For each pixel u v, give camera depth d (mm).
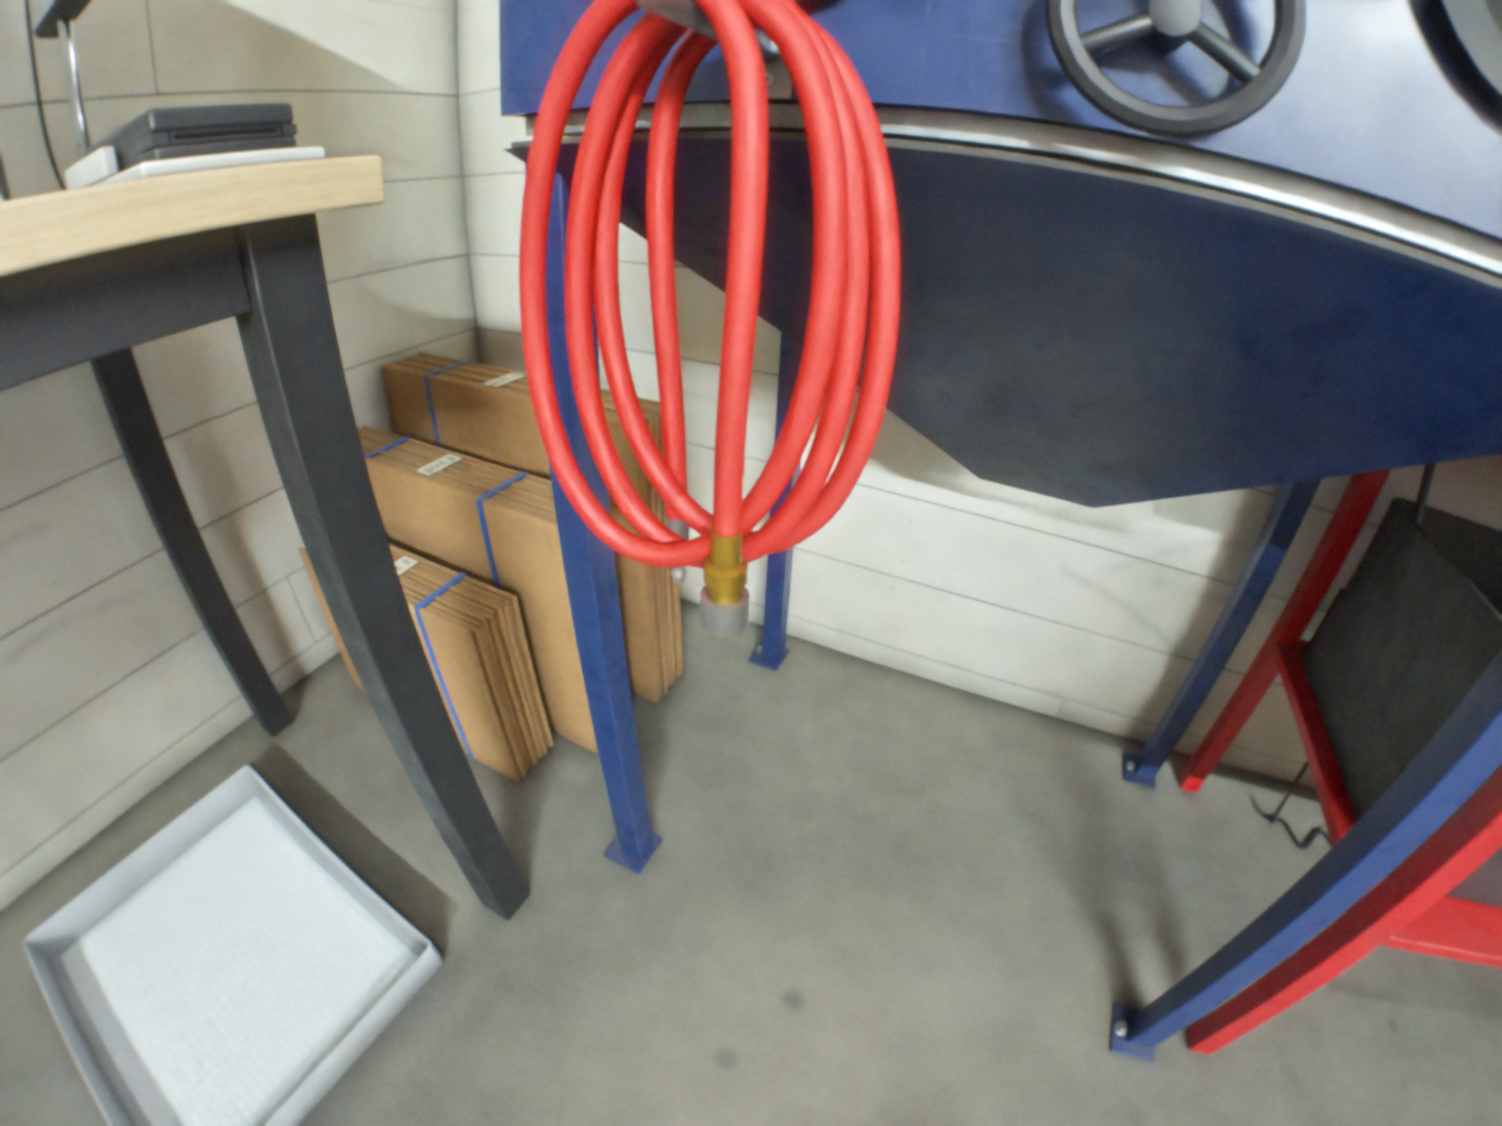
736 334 231
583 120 311
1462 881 354
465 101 872
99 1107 327
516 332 1062
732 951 638
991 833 796
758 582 1105
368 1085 442
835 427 269
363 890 624
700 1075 513
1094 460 421
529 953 605
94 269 190
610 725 583
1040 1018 572
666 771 859
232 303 260
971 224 274
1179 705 794
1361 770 469
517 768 804
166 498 588
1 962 393
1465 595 388
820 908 694
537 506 701
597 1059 515
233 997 470
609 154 244
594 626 515
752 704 987
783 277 363
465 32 809
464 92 865
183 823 606
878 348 259
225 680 766
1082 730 967
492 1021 530
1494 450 233
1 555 446
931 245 296
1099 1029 555
